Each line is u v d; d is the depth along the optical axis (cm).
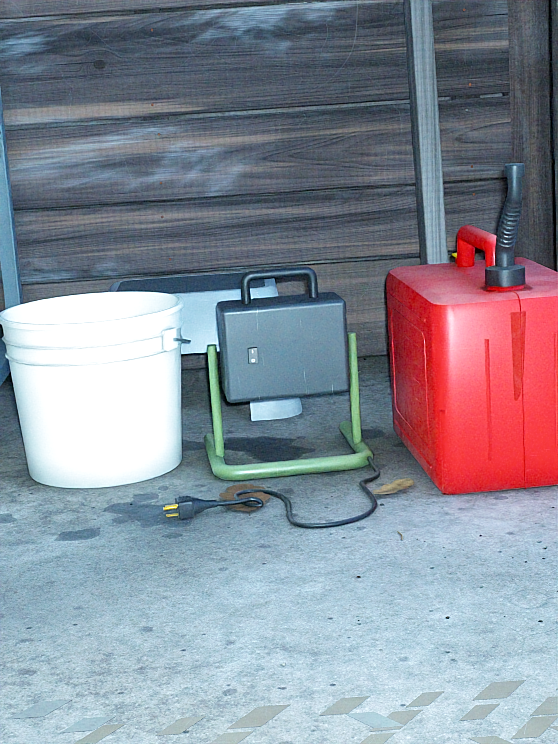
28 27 261.8
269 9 262.7
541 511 178.1
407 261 274.2
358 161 269.4
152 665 139.3
